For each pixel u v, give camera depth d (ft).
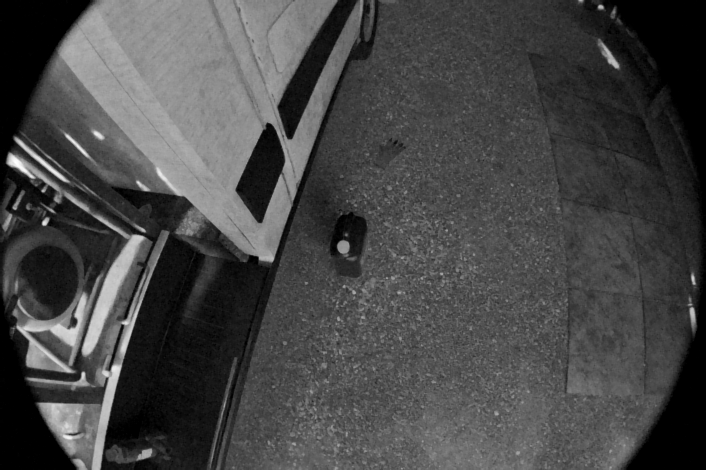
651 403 2.869
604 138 4.818
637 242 3.888
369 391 3.495
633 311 3.461
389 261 4.188
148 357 2.398
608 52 6.233
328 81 3.335
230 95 1.568
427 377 3.504
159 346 2.551
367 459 3.150
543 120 5.095
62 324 1.859
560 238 4.074
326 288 4.092
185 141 1.320
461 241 4.187
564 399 3.165
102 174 2.604
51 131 1.993
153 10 0.868
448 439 3.160
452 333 3.699
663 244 3.809
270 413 3.452
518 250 4.068
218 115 1.509
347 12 3.244
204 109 1.382
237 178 1.850
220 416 2.288
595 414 2.994
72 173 1.548
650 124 4.985
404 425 3.282
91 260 2.087
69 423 1.819
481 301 3.836
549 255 3.998
